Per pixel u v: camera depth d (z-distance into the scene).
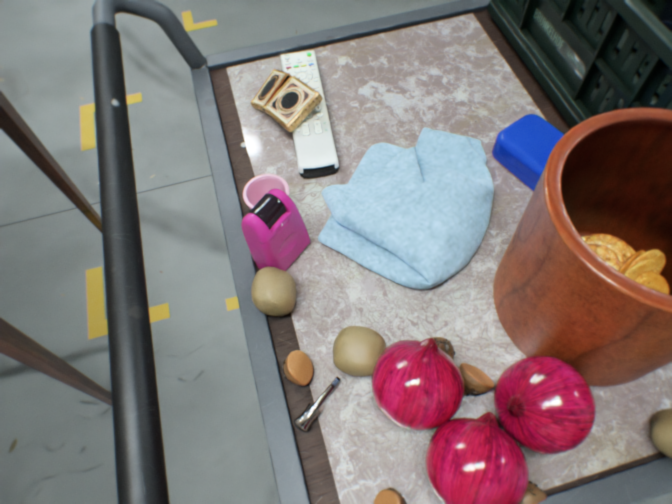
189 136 1.840
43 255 1.606
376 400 0.423
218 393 1.362
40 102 1.963
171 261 1.576
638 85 0.498
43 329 1.477
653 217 0.471
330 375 0.481
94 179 1.756
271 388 0.471
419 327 0.502
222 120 0.659
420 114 0.647
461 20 0.739
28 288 1.548
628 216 0.489
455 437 0.382
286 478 0.432
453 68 0.688
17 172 1.786
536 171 0.556
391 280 0.529
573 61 0.595
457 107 0.651
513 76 0.675
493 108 0.647
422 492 0.427
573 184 0.456
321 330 0.504
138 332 0.365
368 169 0.602
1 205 1.715
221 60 0.707
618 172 0.449
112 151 0.450
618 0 0.493
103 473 1.271
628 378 0.441
